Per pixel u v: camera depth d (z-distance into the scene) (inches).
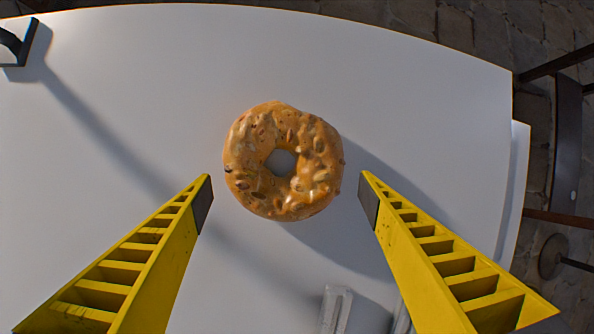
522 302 2.35
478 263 3.04
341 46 8.03
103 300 2.51
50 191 7.77
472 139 8.09
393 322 7.71
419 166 8.04
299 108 7.98
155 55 7.91
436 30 43.13
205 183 5.37
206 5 7.96
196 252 7.87
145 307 2.58
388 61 8.06
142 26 7.91
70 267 7.75
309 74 8.00
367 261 7.98
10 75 7.75
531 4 43.74
